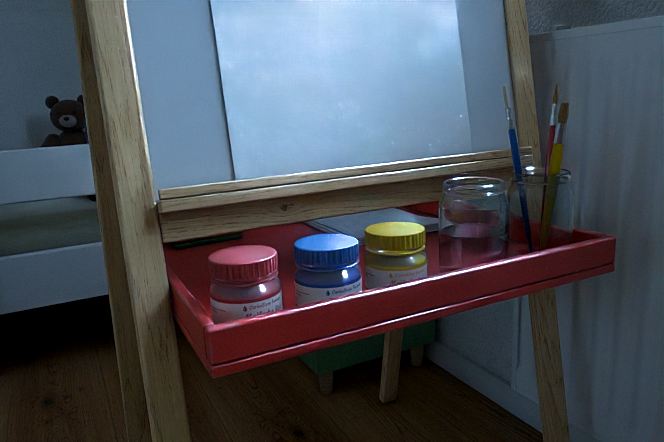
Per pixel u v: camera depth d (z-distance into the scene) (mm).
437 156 656
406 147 638
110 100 499
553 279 571
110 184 743
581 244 582
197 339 448
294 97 578
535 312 730
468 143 676
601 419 764
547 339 732
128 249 506
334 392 1200
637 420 715
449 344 1264
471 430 1045
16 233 1240
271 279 463
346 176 582
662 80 625
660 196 645
